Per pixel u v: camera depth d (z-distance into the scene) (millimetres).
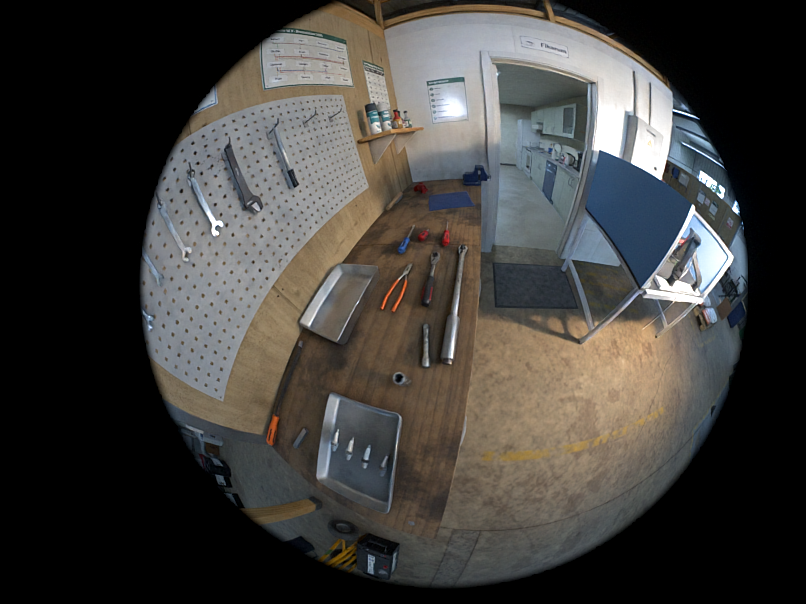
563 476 479
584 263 1733
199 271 111
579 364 1044
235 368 206
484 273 1802
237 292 247
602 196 812
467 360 416
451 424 314
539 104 2569
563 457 596
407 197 1181
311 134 366
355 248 814
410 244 764
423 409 344
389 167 1037
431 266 654
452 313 482
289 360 433
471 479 638
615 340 1065
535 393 993
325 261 647
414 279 620
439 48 408
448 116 939
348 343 476
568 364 1071
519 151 4231
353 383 392
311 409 327
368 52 295
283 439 232
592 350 1083
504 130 4107
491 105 798
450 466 242
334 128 459
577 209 1305
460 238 750
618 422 588
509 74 1090
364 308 559
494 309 1511
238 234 231
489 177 1173
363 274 665
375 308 555
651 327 975
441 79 665
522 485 530
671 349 681
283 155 274
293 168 362
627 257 637
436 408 344
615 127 510
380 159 908
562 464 557
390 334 487
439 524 118
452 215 900
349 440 279
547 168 2544
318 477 163
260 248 321
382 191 1019
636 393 664
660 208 308
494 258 1934
